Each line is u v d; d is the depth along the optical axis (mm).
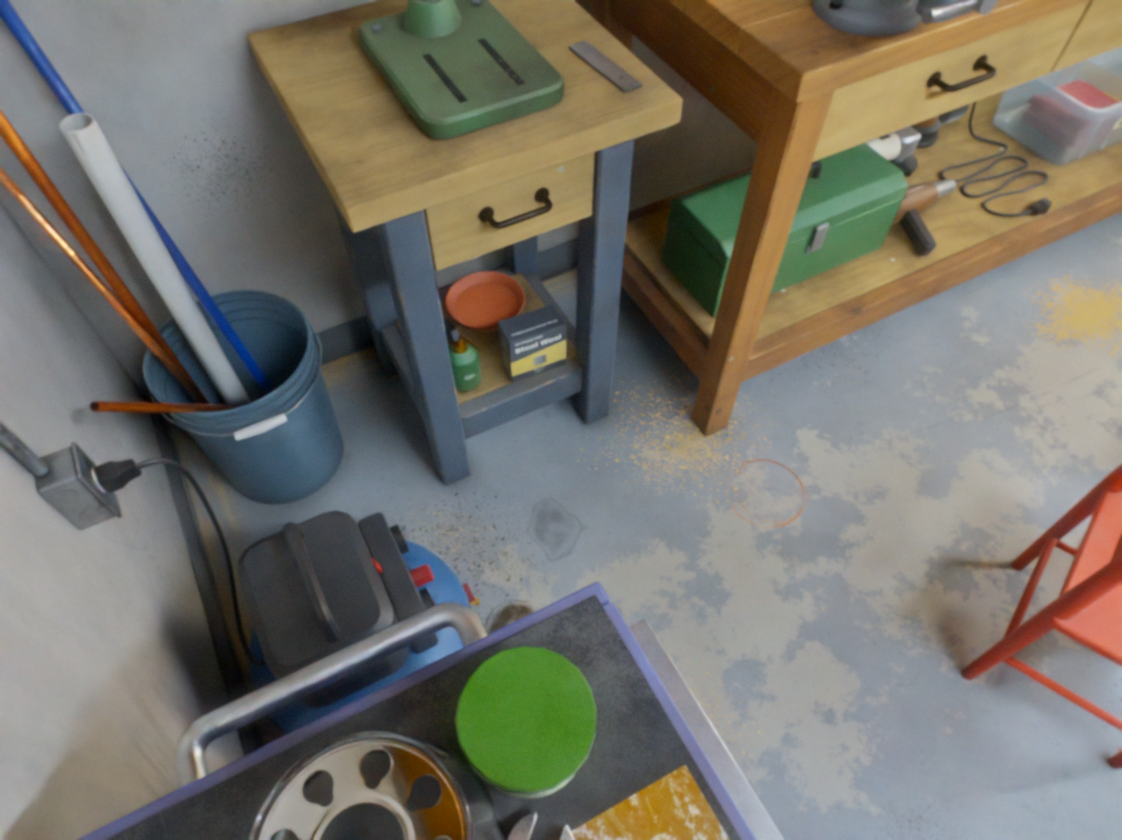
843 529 1600
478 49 1136
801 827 1282
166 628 1154
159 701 997
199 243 1492
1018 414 1762
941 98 1217
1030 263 2043
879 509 1626
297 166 1469
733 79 1181
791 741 1361
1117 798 1300
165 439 1701
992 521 1605
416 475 1692
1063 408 1769
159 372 1454
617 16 1404
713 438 1737
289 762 531
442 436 1525
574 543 1591
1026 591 1362
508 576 1550
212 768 1086
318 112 1105
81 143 1091
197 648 1268
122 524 1162
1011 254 1844
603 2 1405
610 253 1351
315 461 1597
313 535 1173
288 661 1061
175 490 1584
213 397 1638
